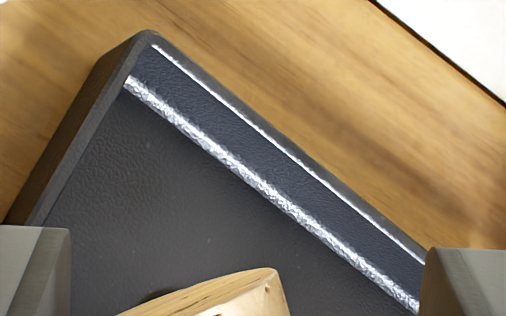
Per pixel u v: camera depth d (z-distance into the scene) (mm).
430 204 427
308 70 407
